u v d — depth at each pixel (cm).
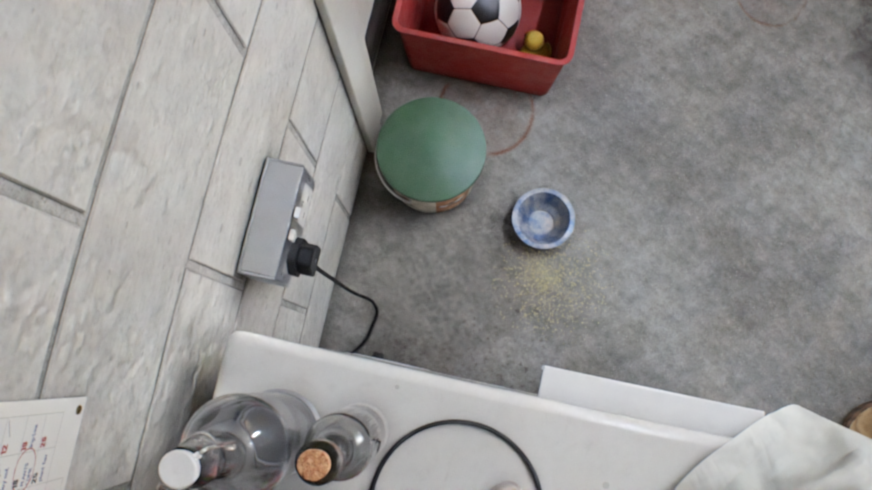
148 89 59.0
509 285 166.4
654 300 165.9
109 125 54.1
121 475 69.9
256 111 87.2
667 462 78.2
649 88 173.0
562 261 167.2
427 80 173.3
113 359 63.3
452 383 79.8
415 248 167.6
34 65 43.4
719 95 172.8
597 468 78.1
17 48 41.4
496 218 168.6
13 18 40.3
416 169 150.8
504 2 157.9
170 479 47.7
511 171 170.1
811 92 173.0
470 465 78.2
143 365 70.2
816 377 163.3
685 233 168.1
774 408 162.3
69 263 52.7
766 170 170.2
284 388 79.3
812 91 173.0
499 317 165.4
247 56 80.1
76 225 52.9
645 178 169.9
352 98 136.3
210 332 88.2
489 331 164.9
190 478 47.7
